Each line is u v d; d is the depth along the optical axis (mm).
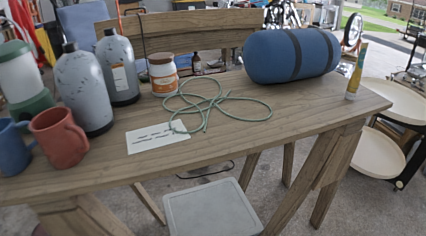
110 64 463
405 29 5821
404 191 1020
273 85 620
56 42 2248
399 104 942
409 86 1157
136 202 1113
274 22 3650
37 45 3078
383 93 1055
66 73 340
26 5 2832
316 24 5699
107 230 414
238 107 515
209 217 786
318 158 572
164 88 554
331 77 679
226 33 1034
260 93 576
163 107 525
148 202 866
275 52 516
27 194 291
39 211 315
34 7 3400
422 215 854
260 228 731
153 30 904
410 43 5792
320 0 5709
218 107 504
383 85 1156
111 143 410
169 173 359
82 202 366
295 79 608
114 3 4238
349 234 870
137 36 896
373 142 1270
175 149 392
